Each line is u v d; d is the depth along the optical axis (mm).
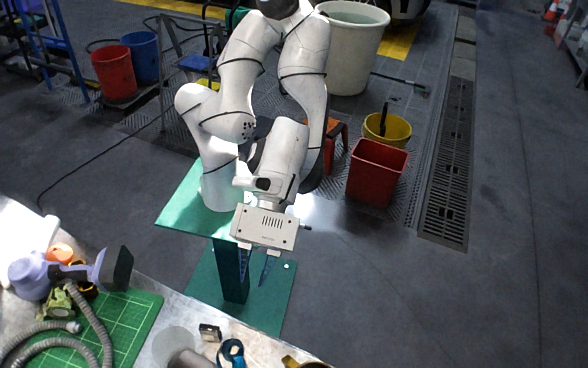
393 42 4111
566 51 4622
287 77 760
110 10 4473
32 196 1968
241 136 847
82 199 1984
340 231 1942
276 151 654
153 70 2758
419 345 1493
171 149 2373
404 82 3345
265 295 1617
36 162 2188
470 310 1628
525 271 1808
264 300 1599
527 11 6097
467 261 1842
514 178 2388
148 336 625
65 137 2400
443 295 1684
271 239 633
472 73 3645
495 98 3263
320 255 1816
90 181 2097
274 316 1545
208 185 1040
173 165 2254
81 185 2066
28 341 588
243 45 847
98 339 607
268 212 645
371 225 1990
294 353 624
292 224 639
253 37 848
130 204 1985
